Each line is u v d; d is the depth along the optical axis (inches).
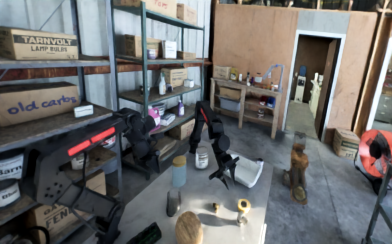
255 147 117.93
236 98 142.64
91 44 69.97
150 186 33.64
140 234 23.68
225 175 39.54
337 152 123.79
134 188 72.37
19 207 39.43
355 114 132.01
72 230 50.45
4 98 40.67
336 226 68.71
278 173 94.99
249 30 145.48
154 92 85.03
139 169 78.19
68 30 62.15
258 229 28.45
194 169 39.99
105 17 73.42
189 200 31.87
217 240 25.92
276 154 113.22
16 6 49.98
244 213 28.45
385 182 54.62
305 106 244.17
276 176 92.37
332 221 70.65
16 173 44.46
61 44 43.52
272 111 150.39
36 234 45.59
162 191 32.92
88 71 64.12
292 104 244.58
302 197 64.11
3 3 47.73
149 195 31.68
